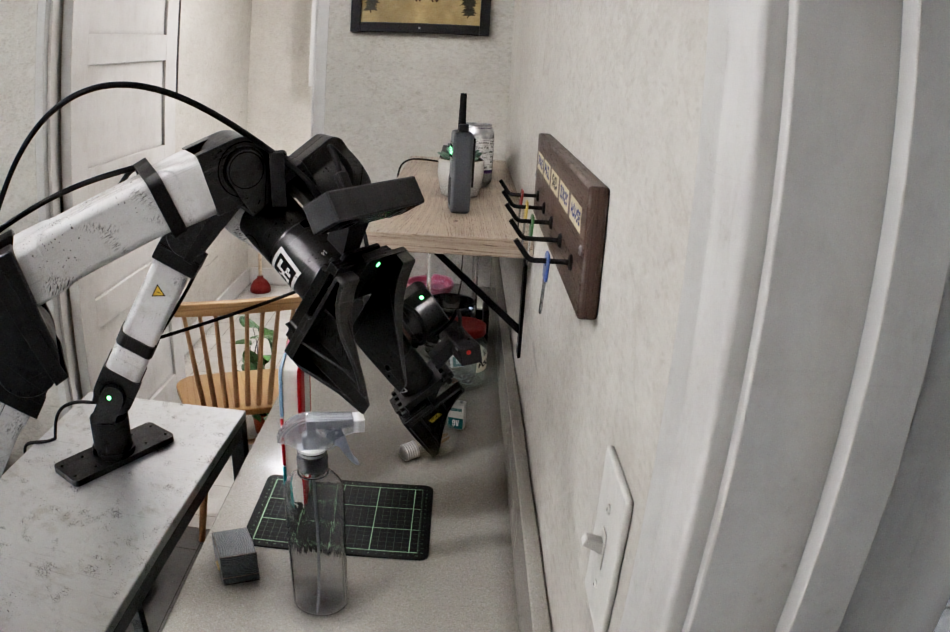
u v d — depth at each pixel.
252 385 2.402
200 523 2.263
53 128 1.929
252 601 0.794
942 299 0.251
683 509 0.291
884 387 0.249
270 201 0.641
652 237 0.414
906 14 0.215
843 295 0.251
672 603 0.299
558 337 0.779
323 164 0.681
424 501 1.028
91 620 0.698
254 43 4.456
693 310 0.289
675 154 0.371
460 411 1.231
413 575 0.872
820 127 0.232
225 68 4.033
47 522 0.851
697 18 0.330
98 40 2.066
